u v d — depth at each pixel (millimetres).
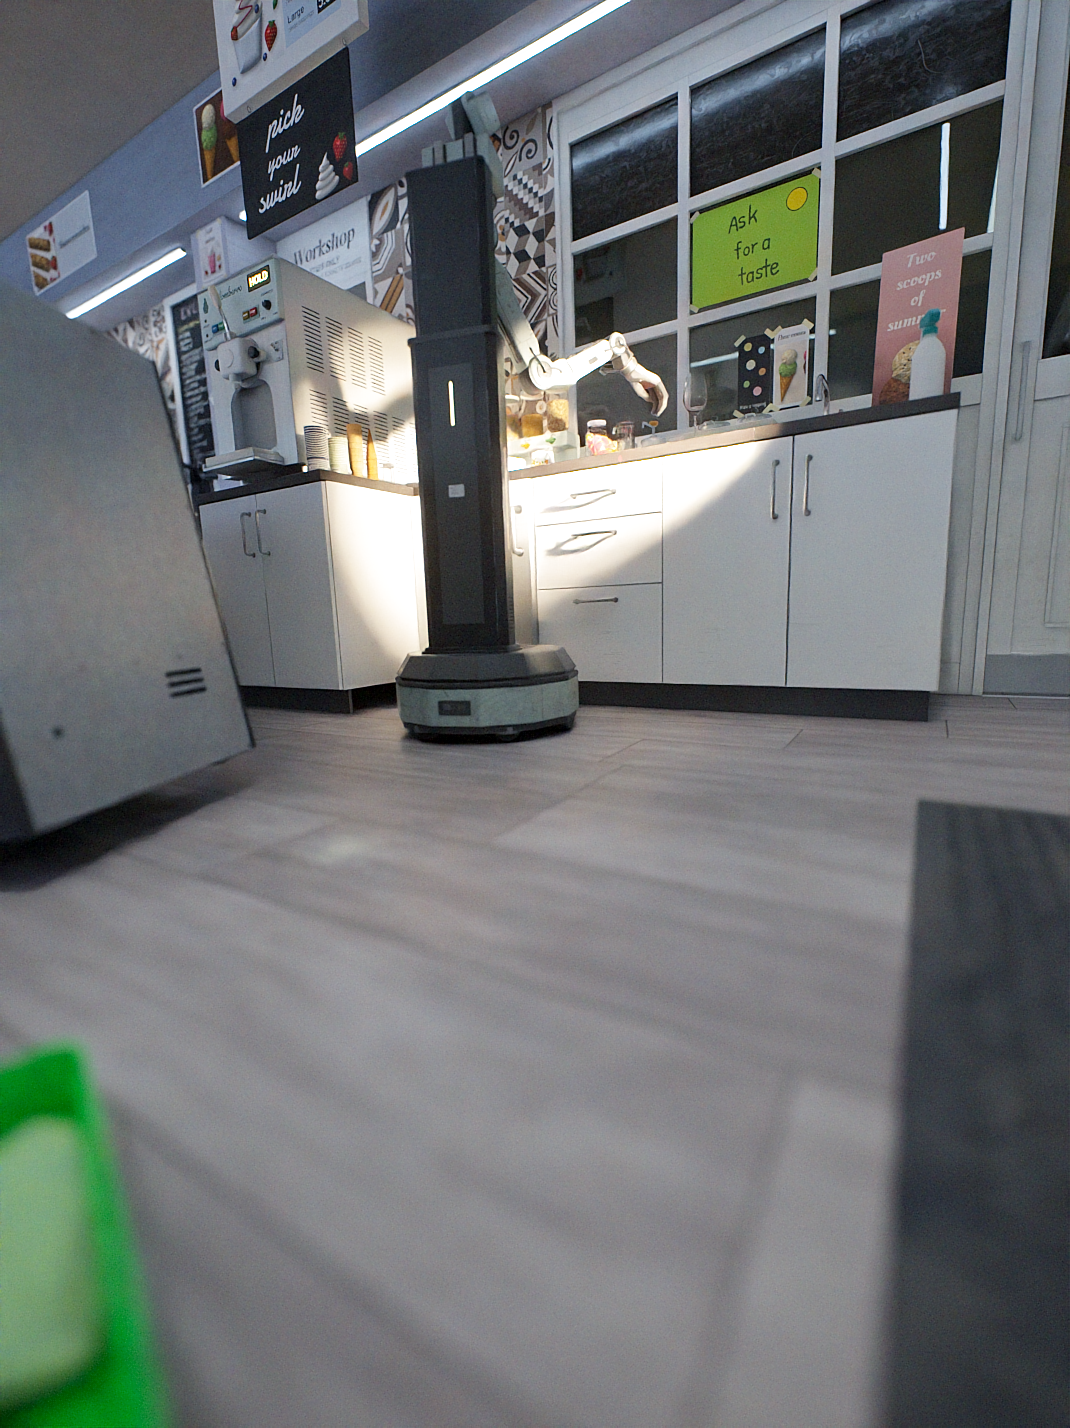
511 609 1902
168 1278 375
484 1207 413
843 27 2337
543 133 2933
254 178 2509
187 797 1413
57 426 1065
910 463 1818
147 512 1246
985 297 5536
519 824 1152
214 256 3704
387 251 3487
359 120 2963
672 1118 478
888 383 2268
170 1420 308
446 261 1734
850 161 3751
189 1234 402
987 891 816
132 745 1111
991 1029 558
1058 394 2209
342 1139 471
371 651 2613
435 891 886
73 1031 608
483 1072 534
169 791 1470
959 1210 395
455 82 2771
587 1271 370
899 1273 361
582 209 2942
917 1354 322
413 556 2790
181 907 866
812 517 1971
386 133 3013
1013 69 2105
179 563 1316
